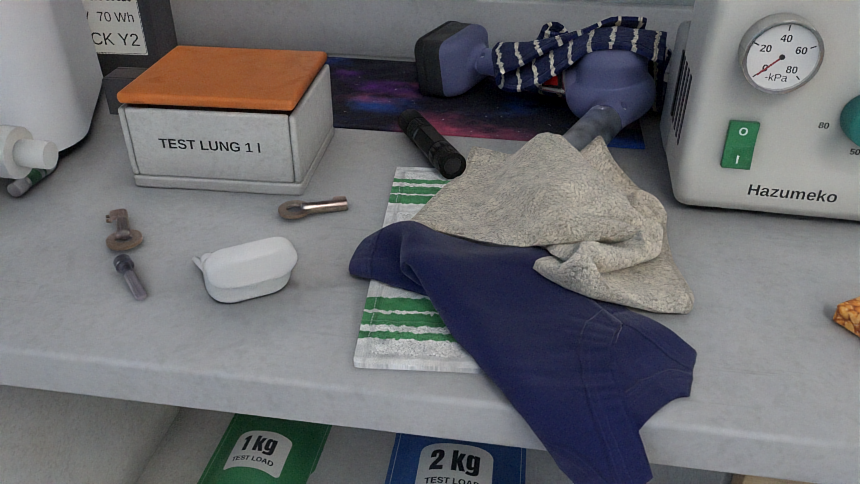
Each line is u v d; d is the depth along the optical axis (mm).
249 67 658
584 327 467
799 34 509
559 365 440
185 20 968
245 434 908
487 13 905
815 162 571
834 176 574
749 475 455
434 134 684
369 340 470
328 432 950
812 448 409
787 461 417
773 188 589
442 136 681
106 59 868
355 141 735
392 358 455
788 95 548
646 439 424
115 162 690
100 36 853
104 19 841
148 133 619
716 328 490
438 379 446
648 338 464
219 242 574
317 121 673
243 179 634
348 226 596
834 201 585
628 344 459
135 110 609
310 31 951
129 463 862
